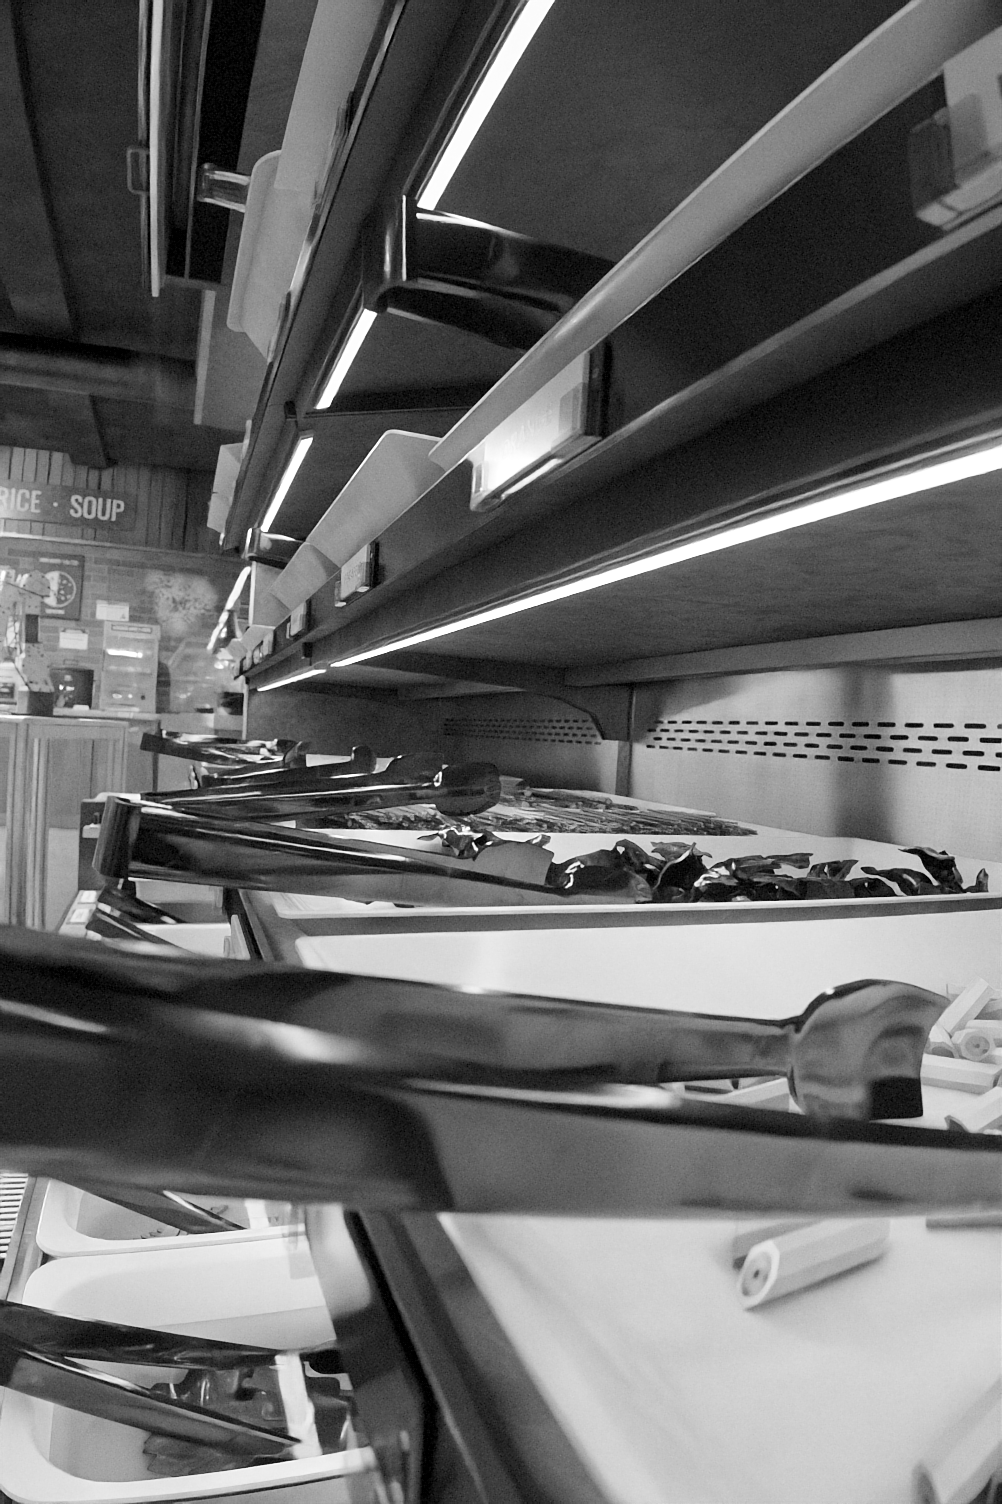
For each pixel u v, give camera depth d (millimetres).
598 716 1081
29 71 2311
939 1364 120
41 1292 363
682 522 253
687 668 806
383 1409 122
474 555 433
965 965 323
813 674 786
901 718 683
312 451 1148
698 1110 112
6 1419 279
